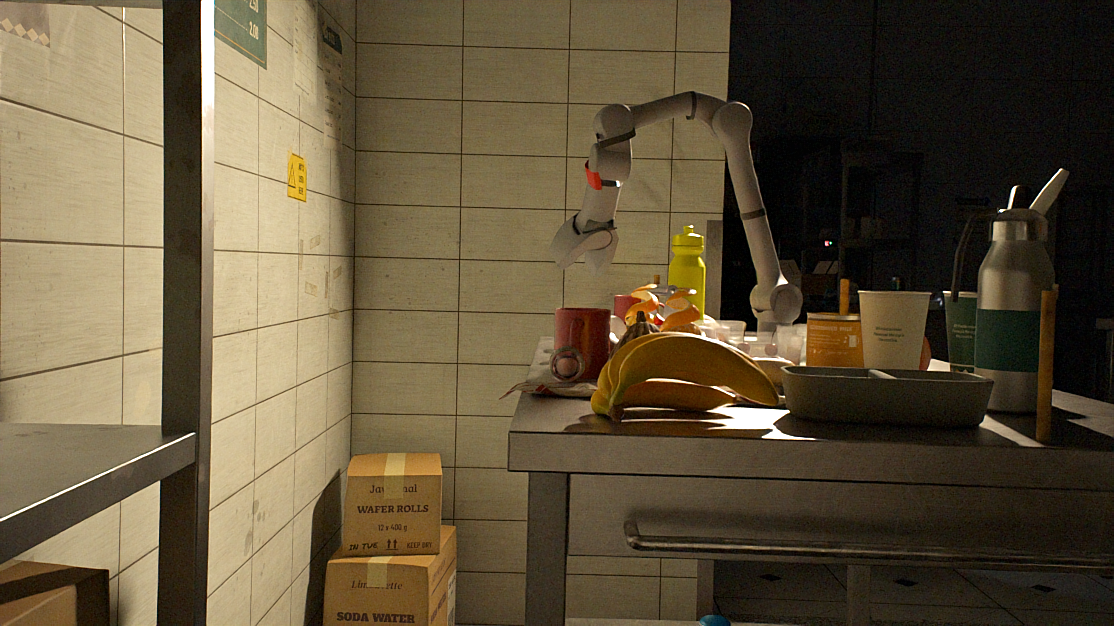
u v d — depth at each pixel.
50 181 1.215
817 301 4.798
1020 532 0.978
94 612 0.759
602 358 1.438
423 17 2.883
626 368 1.021
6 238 1.125
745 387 1.043
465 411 2.929
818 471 0.970
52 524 0.597
